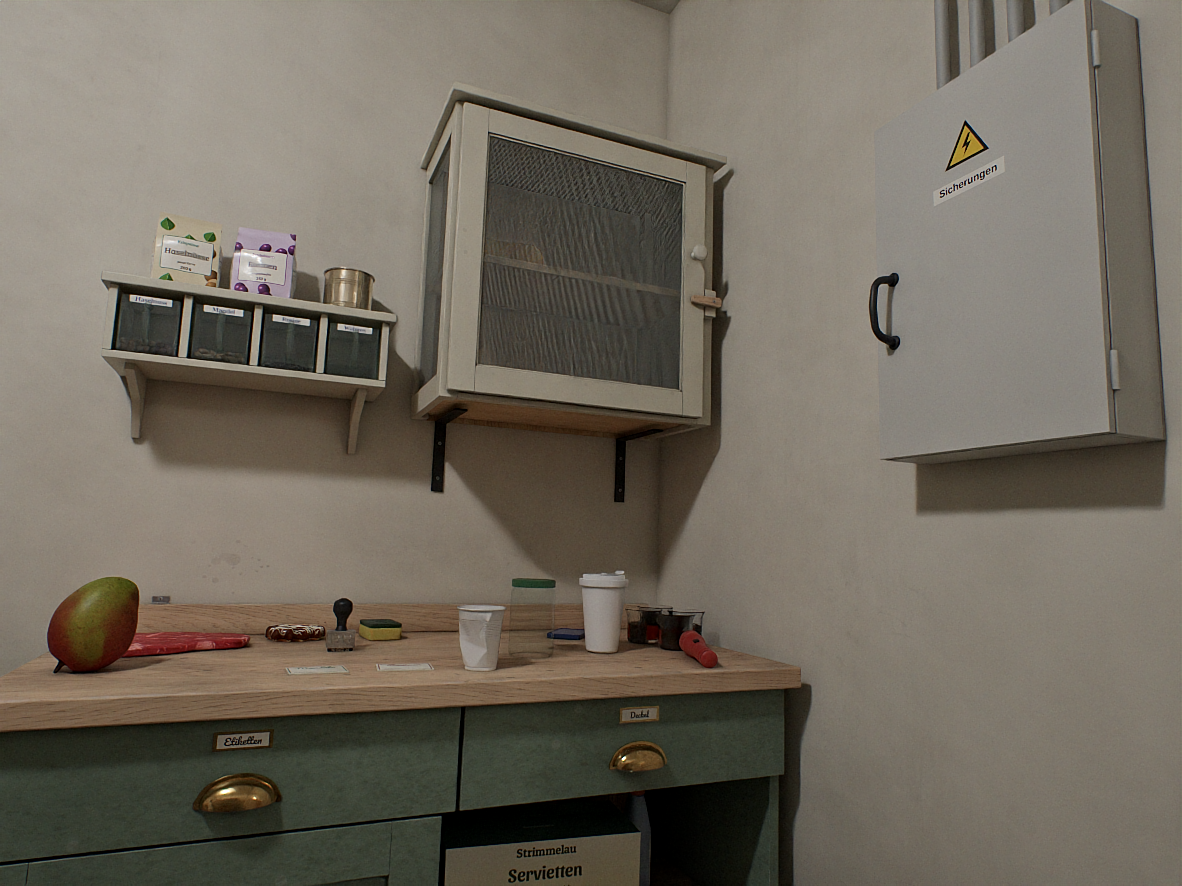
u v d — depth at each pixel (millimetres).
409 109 1756
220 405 1528
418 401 1595
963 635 1055
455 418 1712
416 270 1722
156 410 1481
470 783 1084
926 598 1119
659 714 1216
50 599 1379
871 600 1219
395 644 1418
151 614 1422
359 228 1680
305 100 1662
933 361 1020
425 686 1050
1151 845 816
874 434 1243
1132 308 835
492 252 1457
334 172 1671
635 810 1456
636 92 2018
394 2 1770
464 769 1082
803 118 1490
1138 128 877
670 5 2054
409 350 1696
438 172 1649
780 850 1373
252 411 1551
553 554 1782
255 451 1545
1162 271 854
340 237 1661
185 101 1562
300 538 1562
